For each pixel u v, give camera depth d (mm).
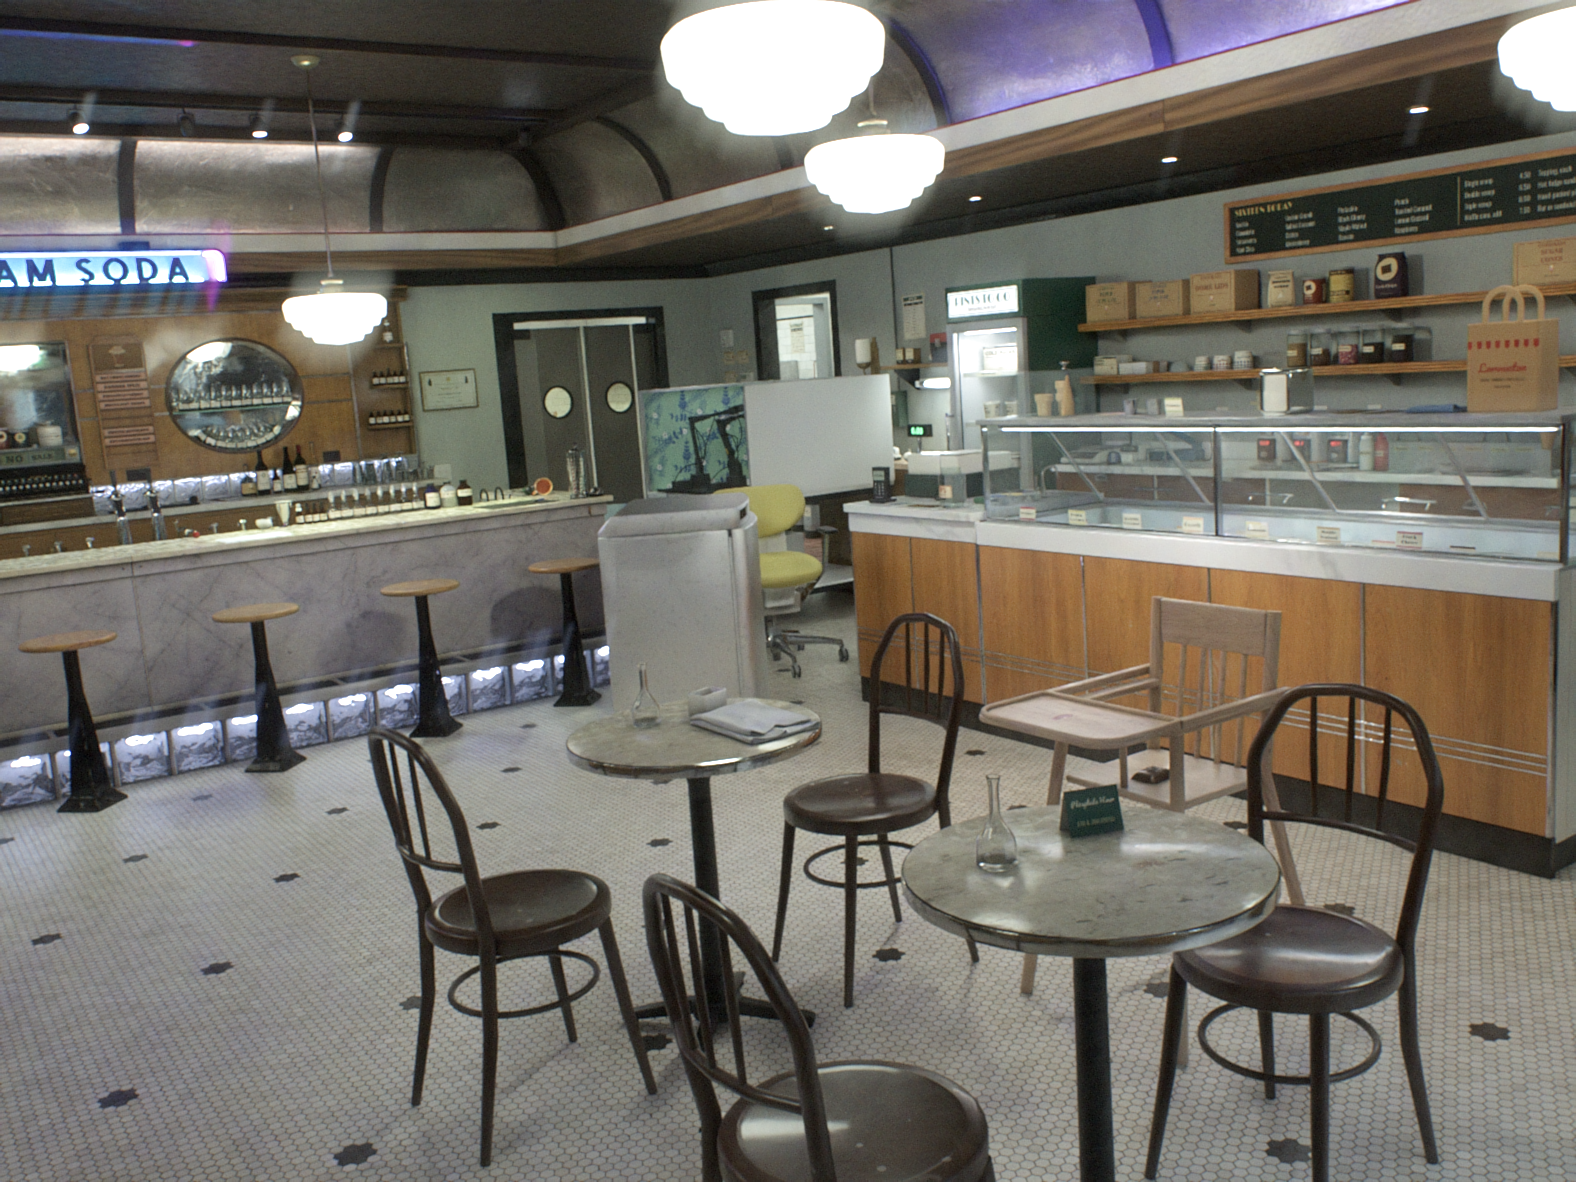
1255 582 4572
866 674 6415
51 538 8093
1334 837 4350
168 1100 3219
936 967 3631
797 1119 2095
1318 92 4898
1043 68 5993
